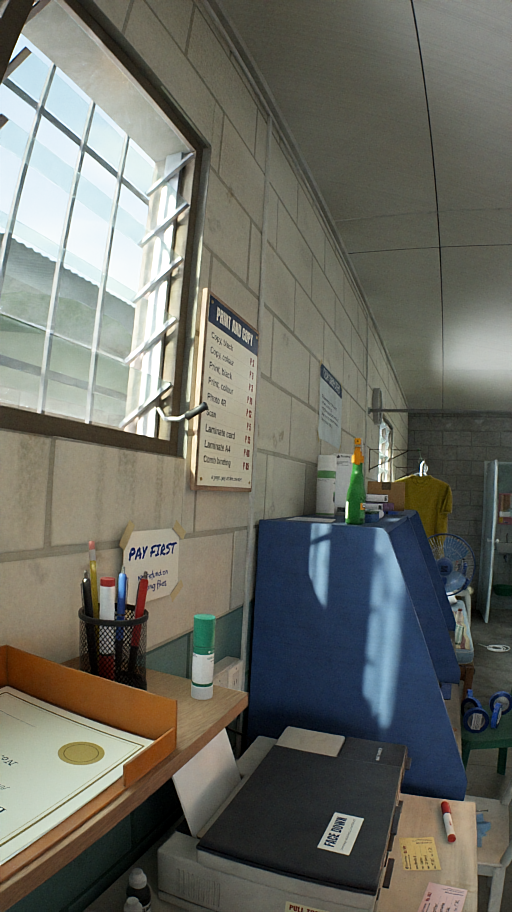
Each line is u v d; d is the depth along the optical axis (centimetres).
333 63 112.5
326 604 116.5
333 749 92.8
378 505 208.4
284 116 137.6
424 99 121.8
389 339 364.6
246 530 121.6
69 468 63.2
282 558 121.9
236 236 111.4
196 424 92.3
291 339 152.7
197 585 98.0
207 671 52.7
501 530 719.8
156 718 41.5
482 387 492.3
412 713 105.6
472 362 403.7
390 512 194.2
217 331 98.4
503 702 202.0
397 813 67.8
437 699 103.7
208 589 102.7
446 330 330.9
